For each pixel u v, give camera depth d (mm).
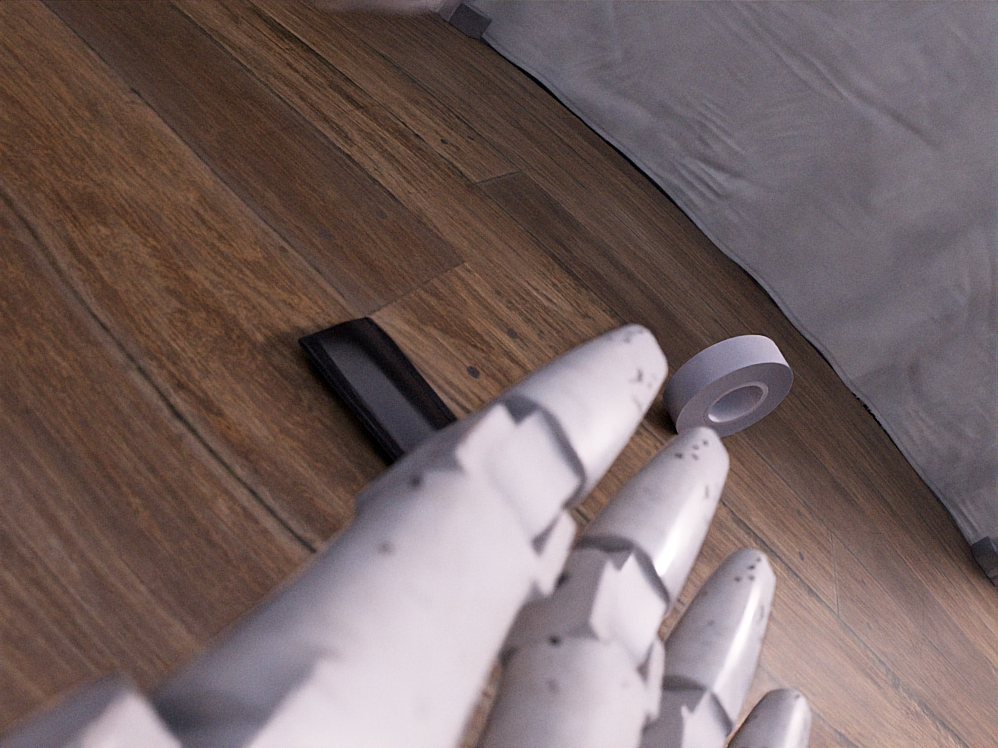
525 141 494
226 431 149
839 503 418
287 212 226
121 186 174
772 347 281
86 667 90
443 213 308
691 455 77
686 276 528
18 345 118
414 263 259
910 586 422
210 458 141
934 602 445
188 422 142
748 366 268
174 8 279
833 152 616
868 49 549
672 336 402
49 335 126
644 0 630
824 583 314
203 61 260
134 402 134
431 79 458
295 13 386
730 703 59
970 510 751
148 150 194
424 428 178
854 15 540
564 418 56
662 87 673
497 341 260
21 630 86
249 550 132
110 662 94
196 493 132
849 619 307
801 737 66
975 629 493
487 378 238
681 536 66
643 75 669
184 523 125
